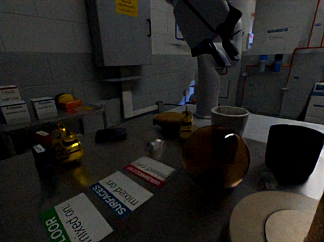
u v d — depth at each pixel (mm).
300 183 331
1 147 1057
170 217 267
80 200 303
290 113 3214
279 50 3076
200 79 745
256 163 399
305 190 314
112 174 371
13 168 404
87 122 1424
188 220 261
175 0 355
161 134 571
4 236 243
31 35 1046
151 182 343
